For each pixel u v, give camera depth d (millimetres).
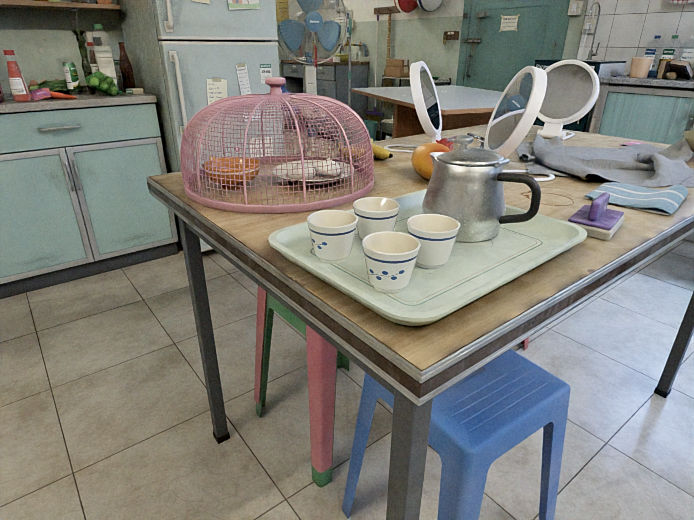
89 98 1876
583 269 563
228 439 1262
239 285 2071
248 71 2080
